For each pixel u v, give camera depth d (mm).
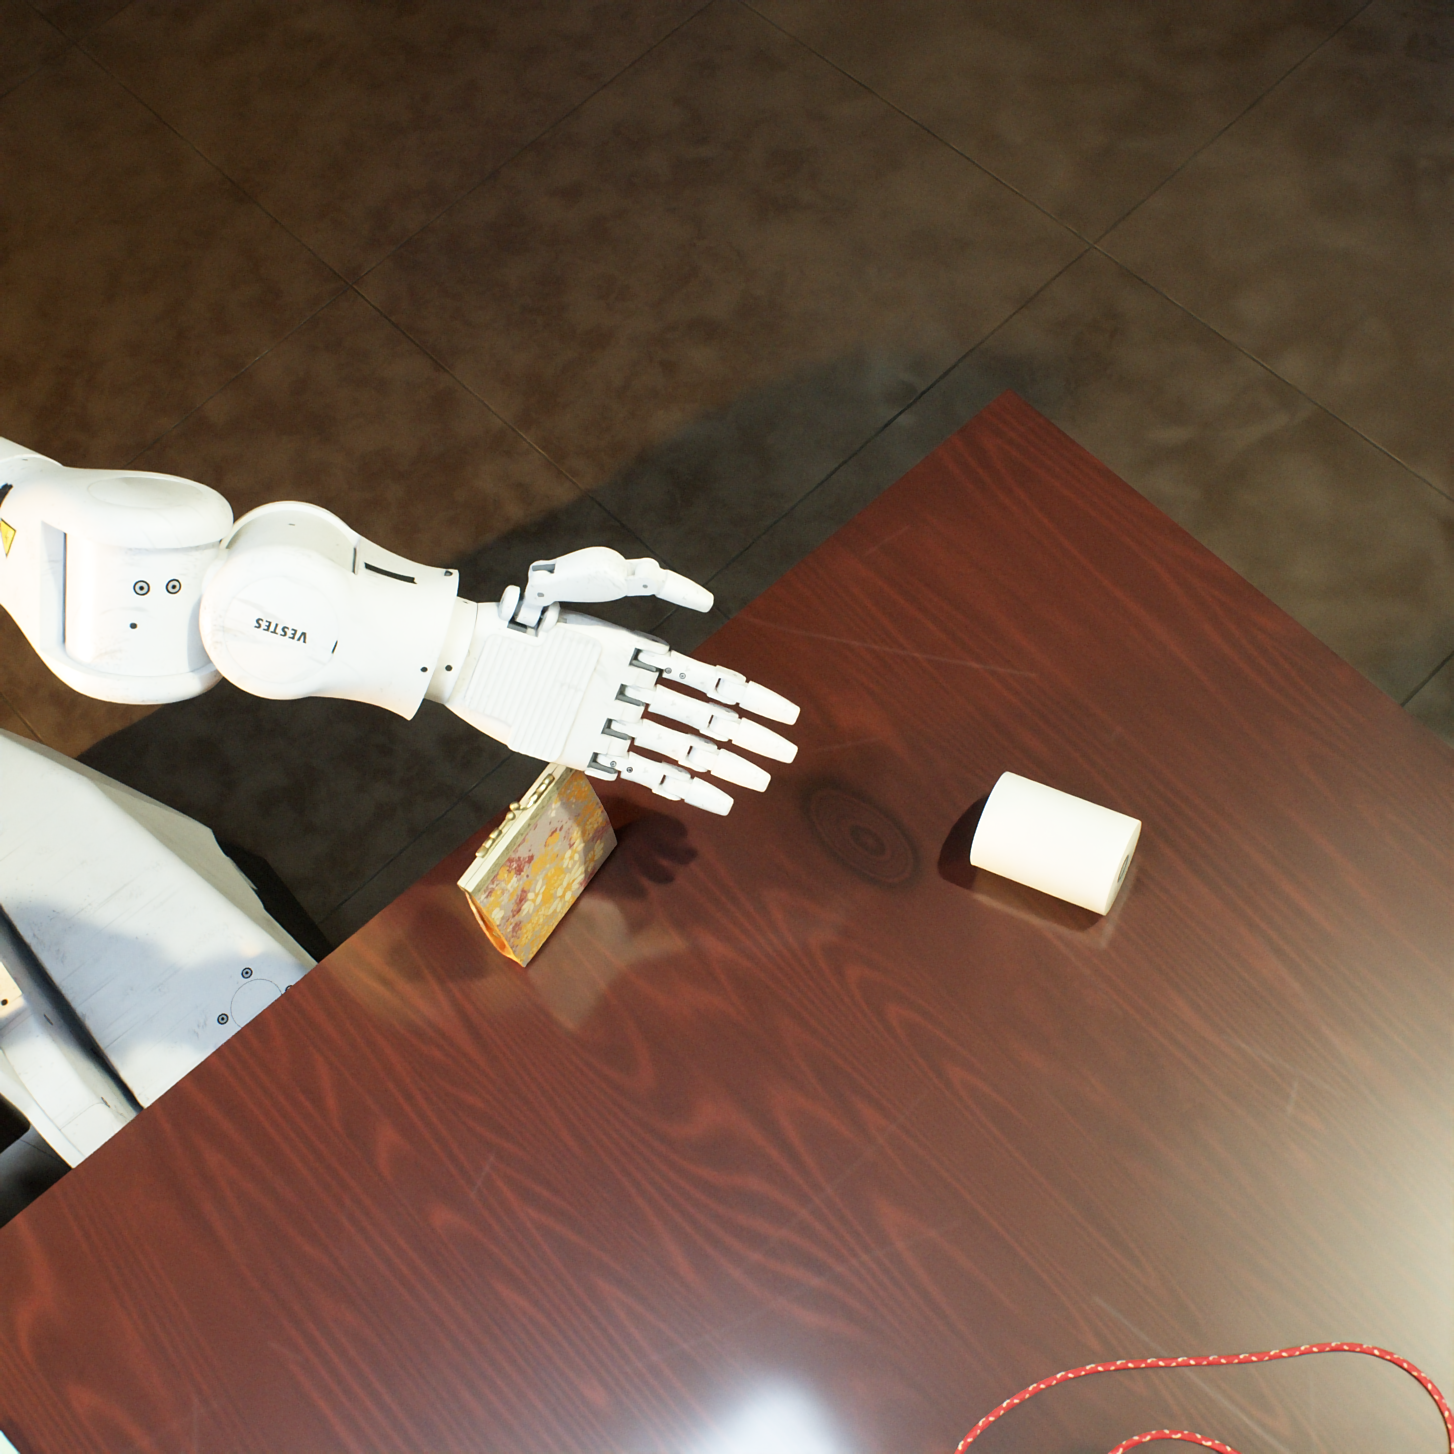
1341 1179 1051
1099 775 1168
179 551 959
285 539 976
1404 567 2012
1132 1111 1081
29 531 977
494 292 2315
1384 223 2197
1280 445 2092
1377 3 2335
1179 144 2280
